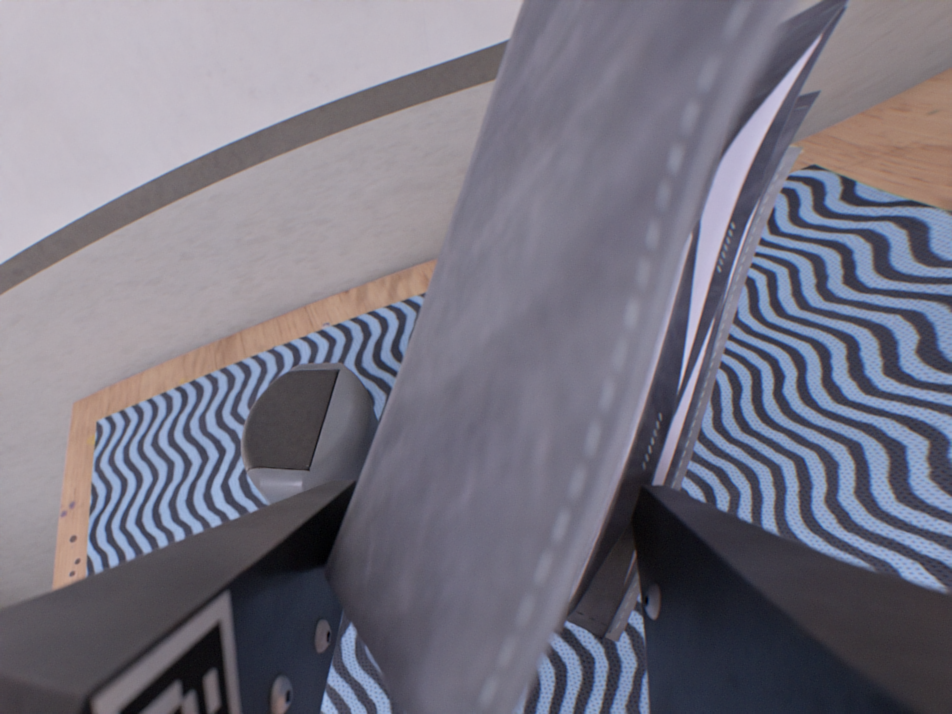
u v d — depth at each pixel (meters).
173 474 0.389
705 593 0.062
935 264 0.241
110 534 0.386
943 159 0.268
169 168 0.335
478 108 0.307
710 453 0.246
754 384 0.250
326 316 0.406
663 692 0.076
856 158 0.288
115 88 0.285
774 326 0.259
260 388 0.395
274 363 0.401
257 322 0.452
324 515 0.101
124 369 0.481
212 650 0.062
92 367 0.474
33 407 0.506
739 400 0.250
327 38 0.270
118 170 0.331
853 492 0.209
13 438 0.537
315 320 0.408
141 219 0.364
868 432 0.217
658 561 0.084
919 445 0.207
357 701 0.267
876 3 0.277
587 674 0.229
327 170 0.345
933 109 0.285
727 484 0.236
